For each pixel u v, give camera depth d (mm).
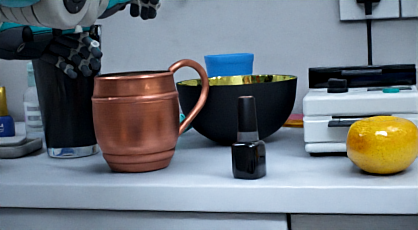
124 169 740
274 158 776
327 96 755
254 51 1118
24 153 874
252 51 1118
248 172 676
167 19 1149
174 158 809
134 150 726
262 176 685
